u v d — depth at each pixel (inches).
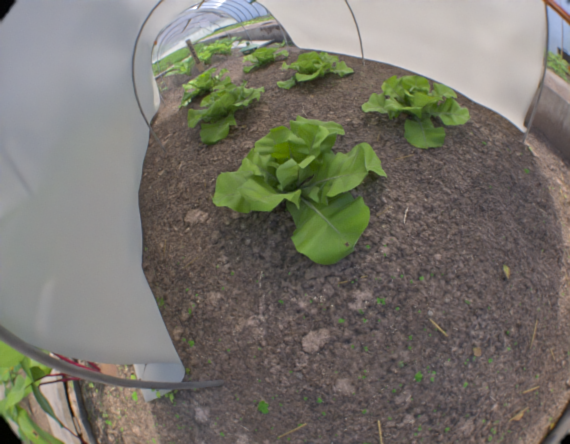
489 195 7.91
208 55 40.31
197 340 7.78
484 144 9.69
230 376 6.84
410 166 10.44
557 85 6.81
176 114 23.95
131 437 4.60
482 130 10.69
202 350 7.50
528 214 6.63
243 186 8.80
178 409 5.98
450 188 8.95
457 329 5.65
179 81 41.80
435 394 4.59
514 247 6.25
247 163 9.21
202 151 16.39
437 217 8.60
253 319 8.01
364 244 8.46
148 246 11.71
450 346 5.33
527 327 4.21
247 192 8.19
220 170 13.80
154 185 15.65
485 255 6.67
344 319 7.10
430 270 7.38
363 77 17.96
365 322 6.81
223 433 5.30
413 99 11.12
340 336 6.77
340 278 7.99
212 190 13.01
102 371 6.62
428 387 4.82
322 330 7.15
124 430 4.78
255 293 8.78
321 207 8.87
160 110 30.63
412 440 3.82
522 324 4.33
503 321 4.95
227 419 5.69
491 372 4.06
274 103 18.34
